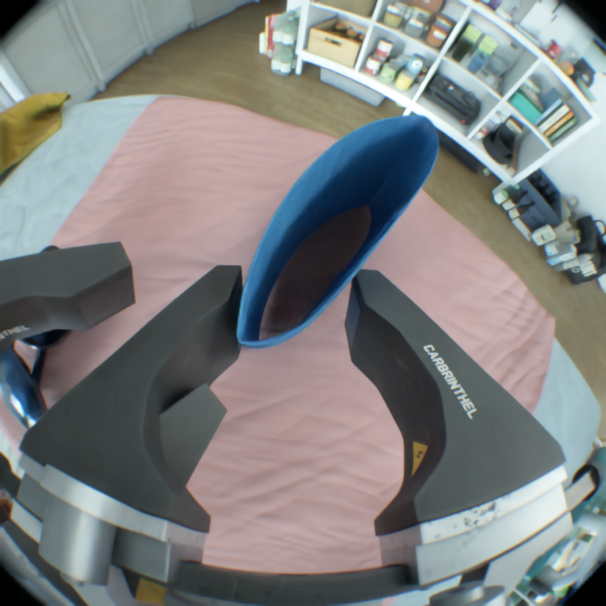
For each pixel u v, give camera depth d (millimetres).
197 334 68
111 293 64
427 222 182
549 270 1265
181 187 167
